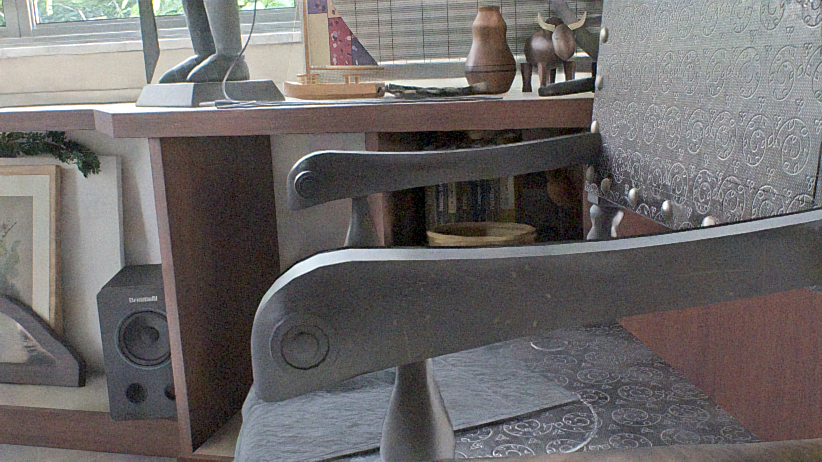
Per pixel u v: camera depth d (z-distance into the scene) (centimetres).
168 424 178.2
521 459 41.6
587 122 125.8
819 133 60.2
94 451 184.6
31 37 208.2
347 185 103.4
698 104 79.2
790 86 64.1
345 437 78.5
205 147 166.0
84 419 183.4
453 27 166.5
